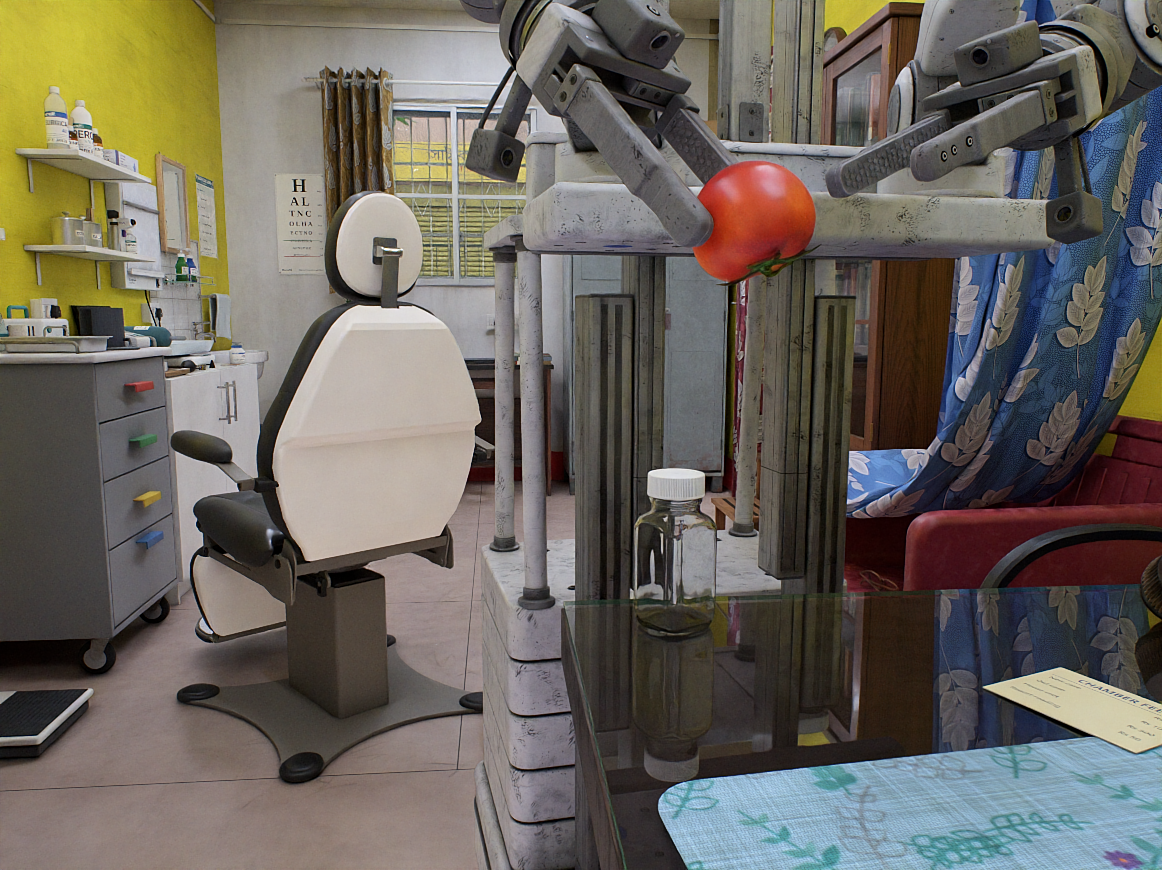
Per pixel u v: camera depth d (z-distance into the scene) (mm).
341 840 1719
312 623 2272
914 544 1599
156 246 3922
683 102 467
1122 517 1618
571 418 4979
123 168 3253
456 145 5188
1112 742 519
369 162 4983
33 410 2361
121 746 2094
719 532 1624
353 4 4996
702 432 5062
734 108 1005
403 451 2093
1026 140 489
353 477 2017
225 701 2312
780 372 1135
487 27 5109
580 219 799
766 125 1016
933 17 869
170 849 1689
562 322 5399
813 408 1141
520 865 1257
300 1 4949
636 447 1092
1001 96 489
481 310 5342
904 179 969
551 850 1258
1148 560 1633
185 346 3652
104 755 2051
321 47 5050
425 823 1777
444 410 2097
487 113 517
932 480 1819
